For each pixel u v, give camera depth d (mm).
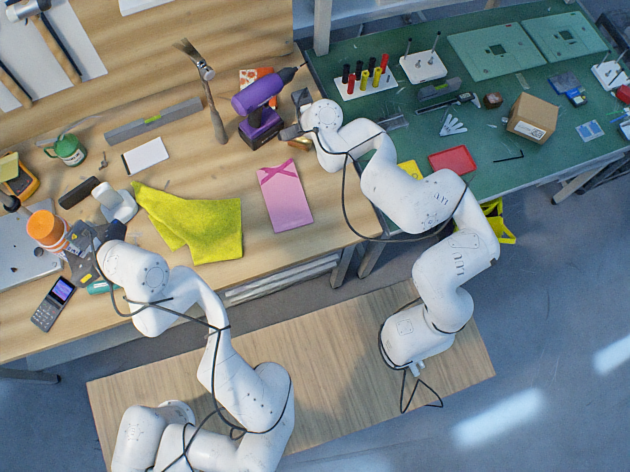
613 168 1802
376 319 1284
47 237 907
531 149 1331
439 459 1744
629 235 2096
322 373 1231
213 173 1228
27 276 1099
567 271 2027
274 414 765
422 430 1786
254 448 791
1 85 1007
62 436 1741
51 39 925
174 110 1245
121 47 1074
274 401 774
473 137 1339
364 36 1469
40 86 1072
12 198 1020
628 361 1876
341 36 2091
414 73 1396
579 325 1938
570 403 1816
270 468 780
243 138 1242
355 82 1390
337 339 1264
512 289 1995
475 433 1780
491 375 1231
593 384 1843
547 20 1522
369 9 1515
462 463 1737
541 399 1825
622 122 1382
